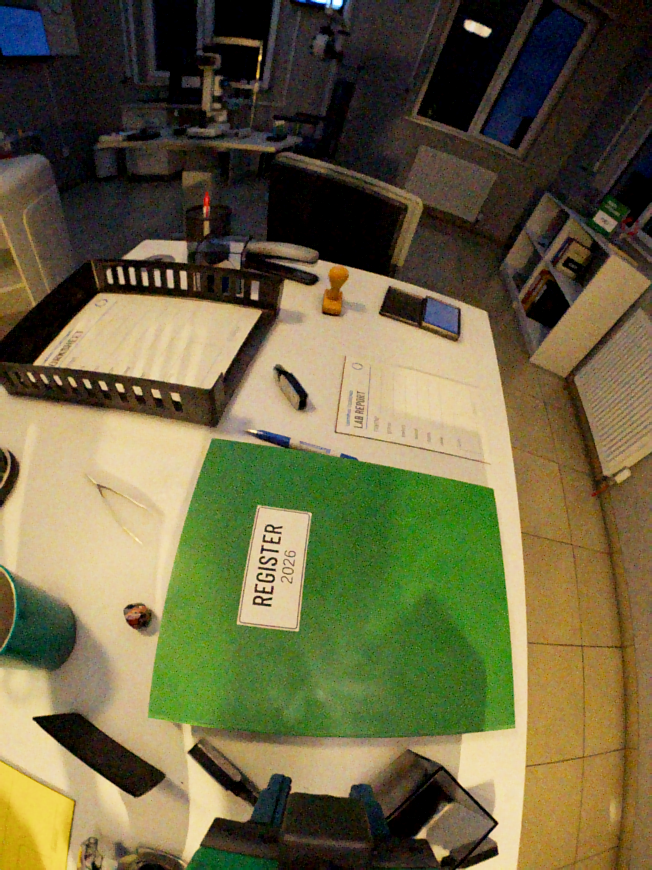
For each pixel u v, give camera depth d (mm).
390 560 329
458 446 457
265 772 257
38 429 291
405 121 1893
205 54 525
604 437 1590
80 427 311
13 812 155
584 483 1694
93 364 332
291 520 315
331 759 278
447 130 1934
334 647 282
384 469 370
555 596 1357
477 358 561
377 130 1987
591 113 1508
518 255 2443
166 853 198
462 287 2187
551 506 1543
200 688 236
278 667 262
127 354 352
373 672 283
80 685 230
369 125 1939
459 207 2652
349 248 677
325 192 566
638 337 1362
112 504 297
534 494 1535
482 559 361
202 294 425
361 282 564
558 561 1431
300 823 79
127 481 311
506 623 339
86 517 283
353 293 540
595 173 1655
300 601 288
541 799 1016
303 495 329
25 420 288
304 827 78
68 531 272
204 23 910
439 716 282
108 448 315
